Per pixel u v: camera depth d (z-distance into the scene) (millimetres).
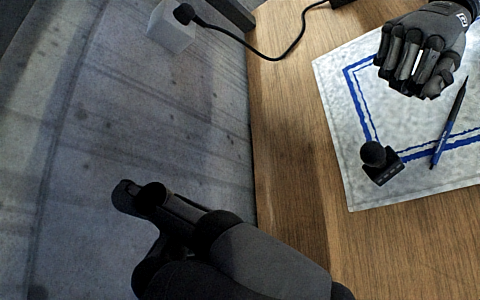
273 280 65
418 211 291
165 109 398
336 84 421
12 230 197
